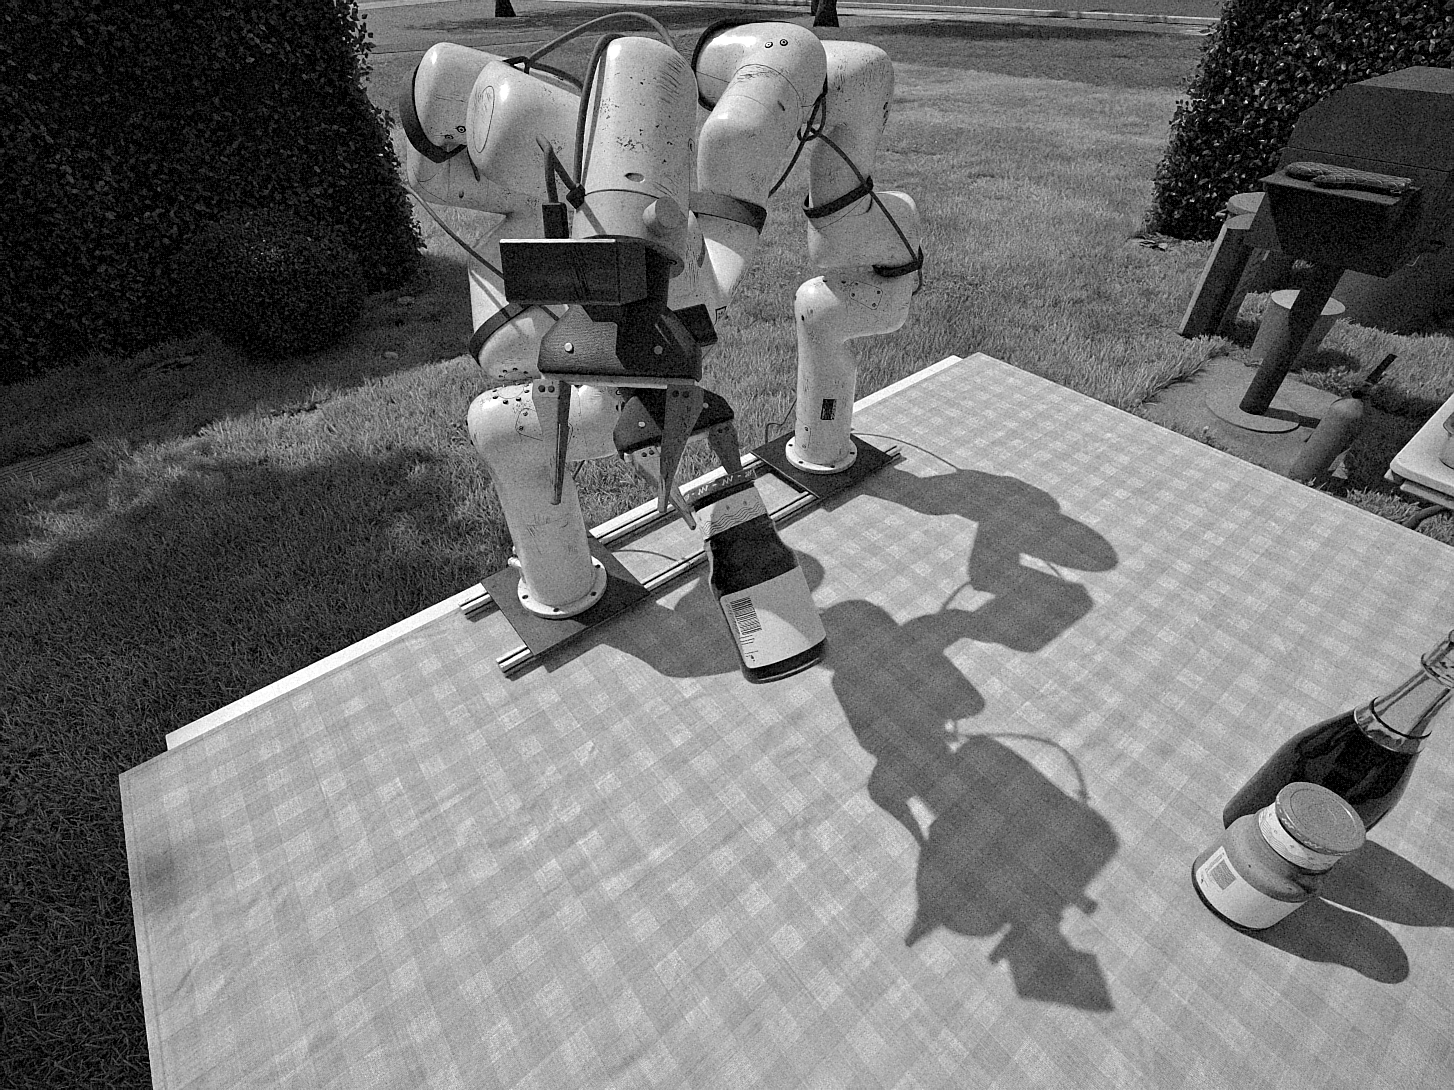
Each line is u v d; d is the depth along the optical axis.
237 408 2.771
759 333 3.228
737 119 0.645
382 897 0.674
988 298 3.356
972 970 0.612
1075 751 0.774
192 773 0.783
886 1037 0.576
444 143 0.671
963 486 1.156
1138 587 0.966
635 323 0.431
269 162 3.166
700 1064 0.565
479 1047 0.578
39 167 2.718
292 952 0.637
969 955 0.621
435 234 4.450
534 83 0.451
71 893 1.333
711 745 0.794
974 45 11.927
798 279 3.668
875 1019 0.586
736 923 0.648
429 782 0.768
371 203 3.529
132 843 0.721
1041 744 0.783
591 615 0.920
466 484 2.301
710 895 0.668
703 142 0.675
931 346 3.025
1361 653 0.866
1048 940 0.628
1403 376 2.687
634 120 0.410
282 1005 0.604
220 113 2.985
